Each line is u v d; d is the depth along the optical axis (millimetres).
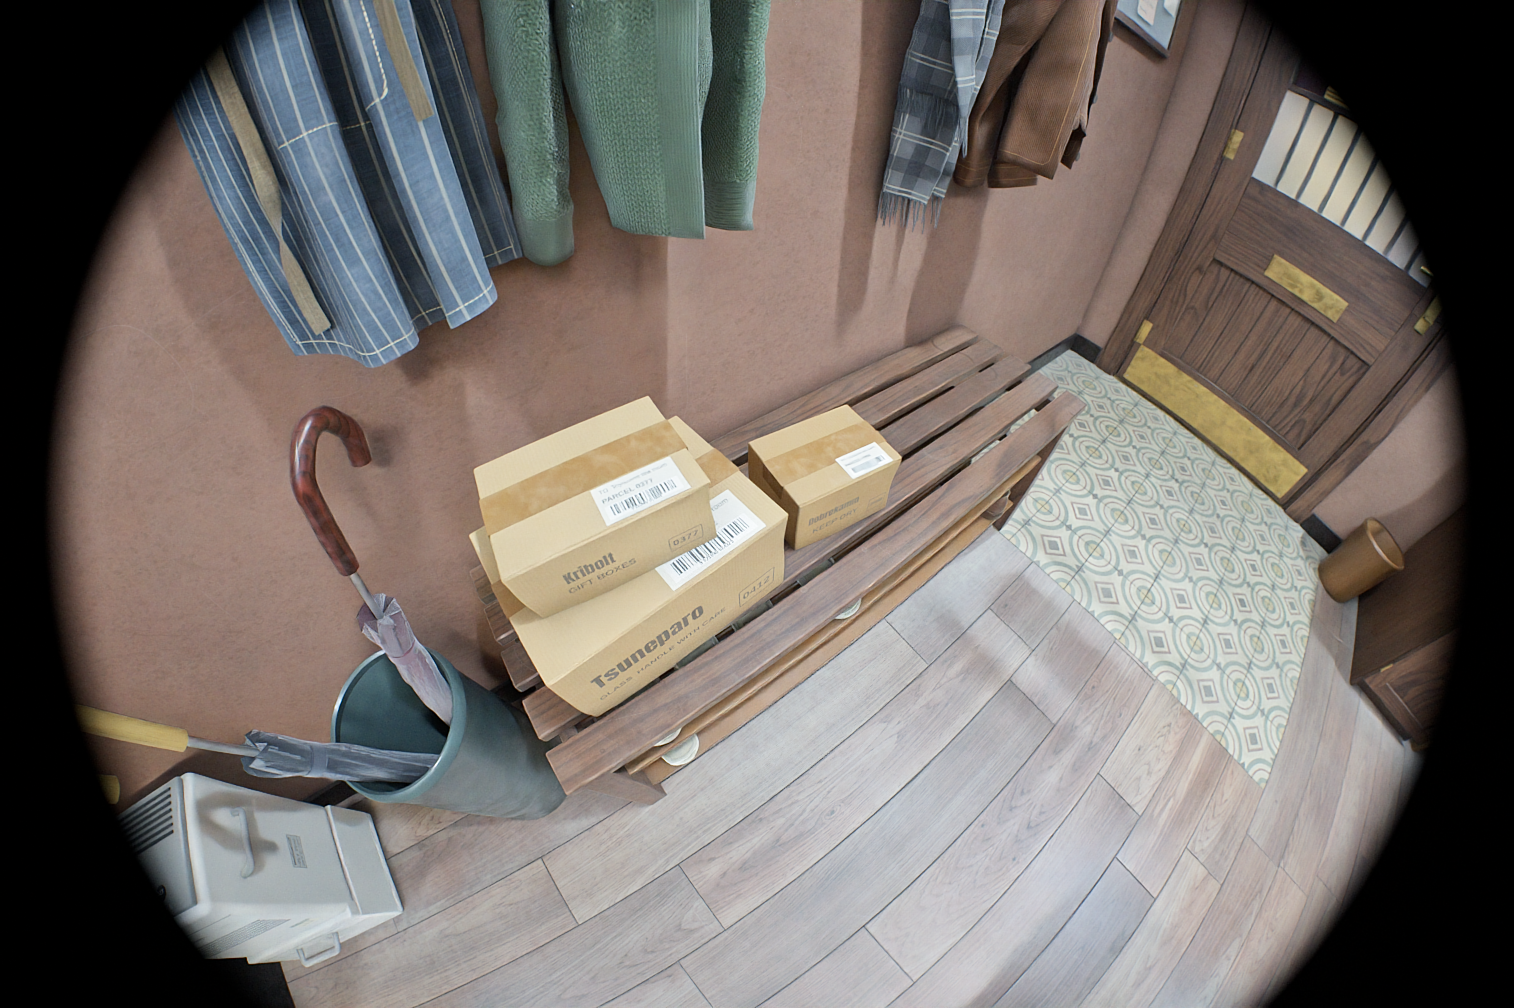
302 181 193
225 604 387
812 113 484
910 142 539
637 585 452
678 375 662
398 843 714
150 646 322
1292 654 920
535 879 711
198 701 406
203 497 315
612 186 326
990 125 573
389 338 294
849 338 849
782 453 618
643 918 682
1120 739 855
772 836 784
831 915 690
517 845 748
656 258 515
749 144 348
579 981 597
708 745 789
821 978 617
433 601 630
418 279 325
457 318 324
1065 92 459
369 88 186
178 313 221
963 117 455
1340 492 1036
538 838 761
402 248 304
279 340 303
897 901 700
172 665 355
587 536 379
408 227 298
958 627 1049
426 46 227
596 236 452
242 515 359
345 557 345
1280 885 562
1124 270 1451
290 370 326
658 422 464
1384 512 895
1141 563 1144
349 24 150
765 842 777
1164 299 1374
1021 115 519
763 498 519
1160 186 1163
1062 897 667
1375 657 766
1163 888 636
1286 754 753
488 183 329
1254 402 1242
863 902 703
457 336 428
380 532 502
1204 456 1431
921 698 949
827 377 889
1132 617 1044
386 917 578
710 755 882
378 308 275
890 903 699
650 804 798
